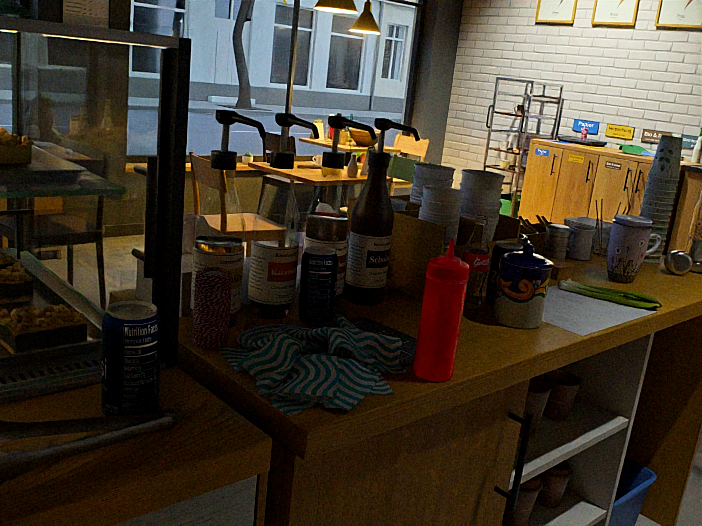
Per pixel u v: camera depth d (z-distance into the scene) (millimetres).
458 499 1113
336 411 859
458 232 1398
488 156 6662
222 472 706
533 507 1613
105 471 650
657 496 2047
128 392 721
